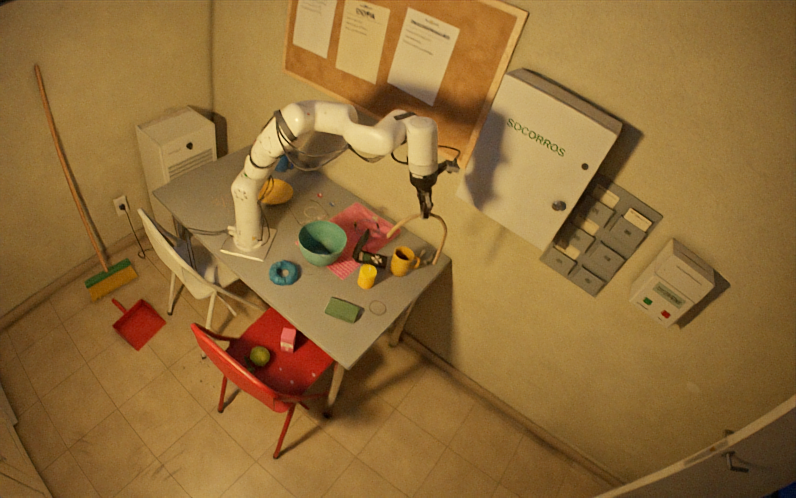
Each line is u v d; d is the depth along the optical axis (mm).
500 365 1860
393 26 1246
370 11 1259
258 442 1632
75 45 1232
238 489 1462
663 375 1326
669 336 1238
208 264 1693
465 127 1310
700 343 1167
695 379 1240
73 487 1210
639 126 981
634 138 1008
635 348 1354
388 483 1643
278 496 1489
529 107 1016
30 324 1622
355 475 1637
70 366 1570
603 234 1218
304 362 1493
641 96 934
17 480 850
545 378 1724
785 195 780
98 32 1291
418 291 1517
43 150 1370
